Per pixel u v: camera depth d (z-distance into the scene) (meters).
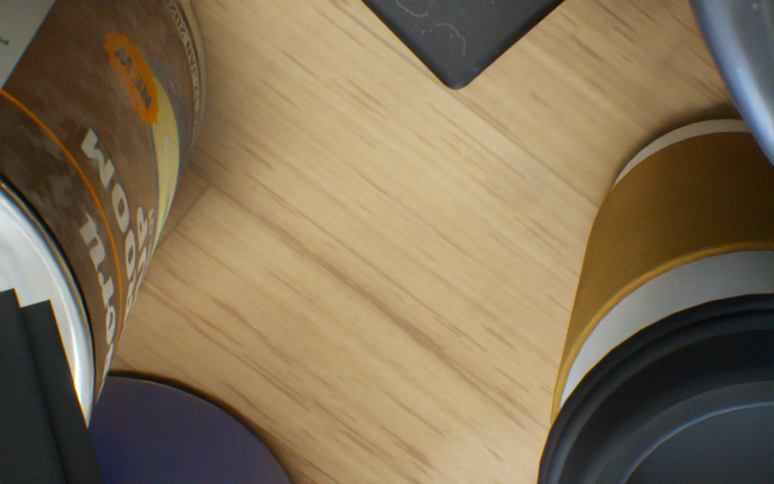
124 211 0.321
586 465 0.301
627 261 0.333
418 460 0.424
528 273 0.405
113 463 0.387
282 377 0.418
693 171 0.355
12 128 0.298
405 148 0.396
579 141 0.393
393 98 0.392
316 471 0.427
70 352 0.297
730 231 0.324
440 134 0.394
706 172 0.353
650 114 0.390
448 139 0.395
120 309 0.316
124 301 0.319
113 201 0.316
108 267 0.308
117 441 0.394
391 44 0.387
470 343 0.412
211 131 0.397
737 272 0.312
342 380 0.417
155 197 0.343
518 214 0.400
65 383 0.131
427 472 0.425
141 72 0.348
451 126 0.393
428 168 0.397
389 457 0.424
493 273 0.405
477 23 0.341
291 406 0.421
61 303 0.294
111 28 0.345
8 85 0.306
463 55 0.344
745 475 0.299
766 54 0.171
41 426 0.125
